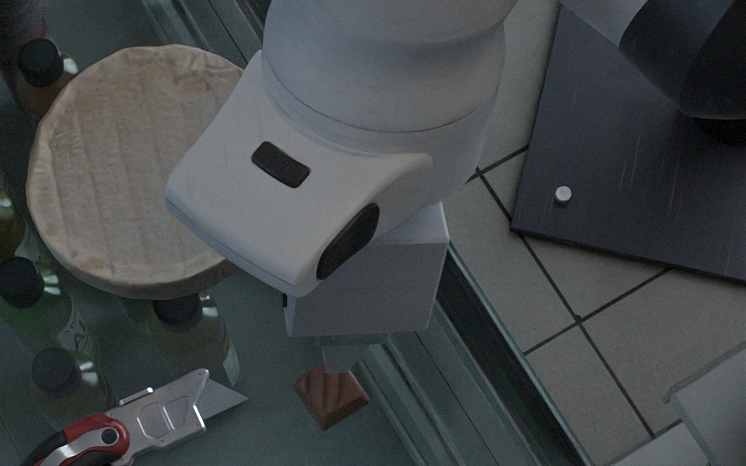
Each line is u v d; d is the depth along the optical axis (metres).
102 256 0.761
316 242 0.543
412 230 0.613
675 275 1.737
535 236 1.753
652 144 1.781
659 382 1.692
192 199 0.554
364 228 0.561
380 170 0.553
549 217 1.751
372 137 0.549
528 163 1.775
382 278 0.626
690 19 0.508
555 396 1.690
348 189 0.550
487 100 0.563
